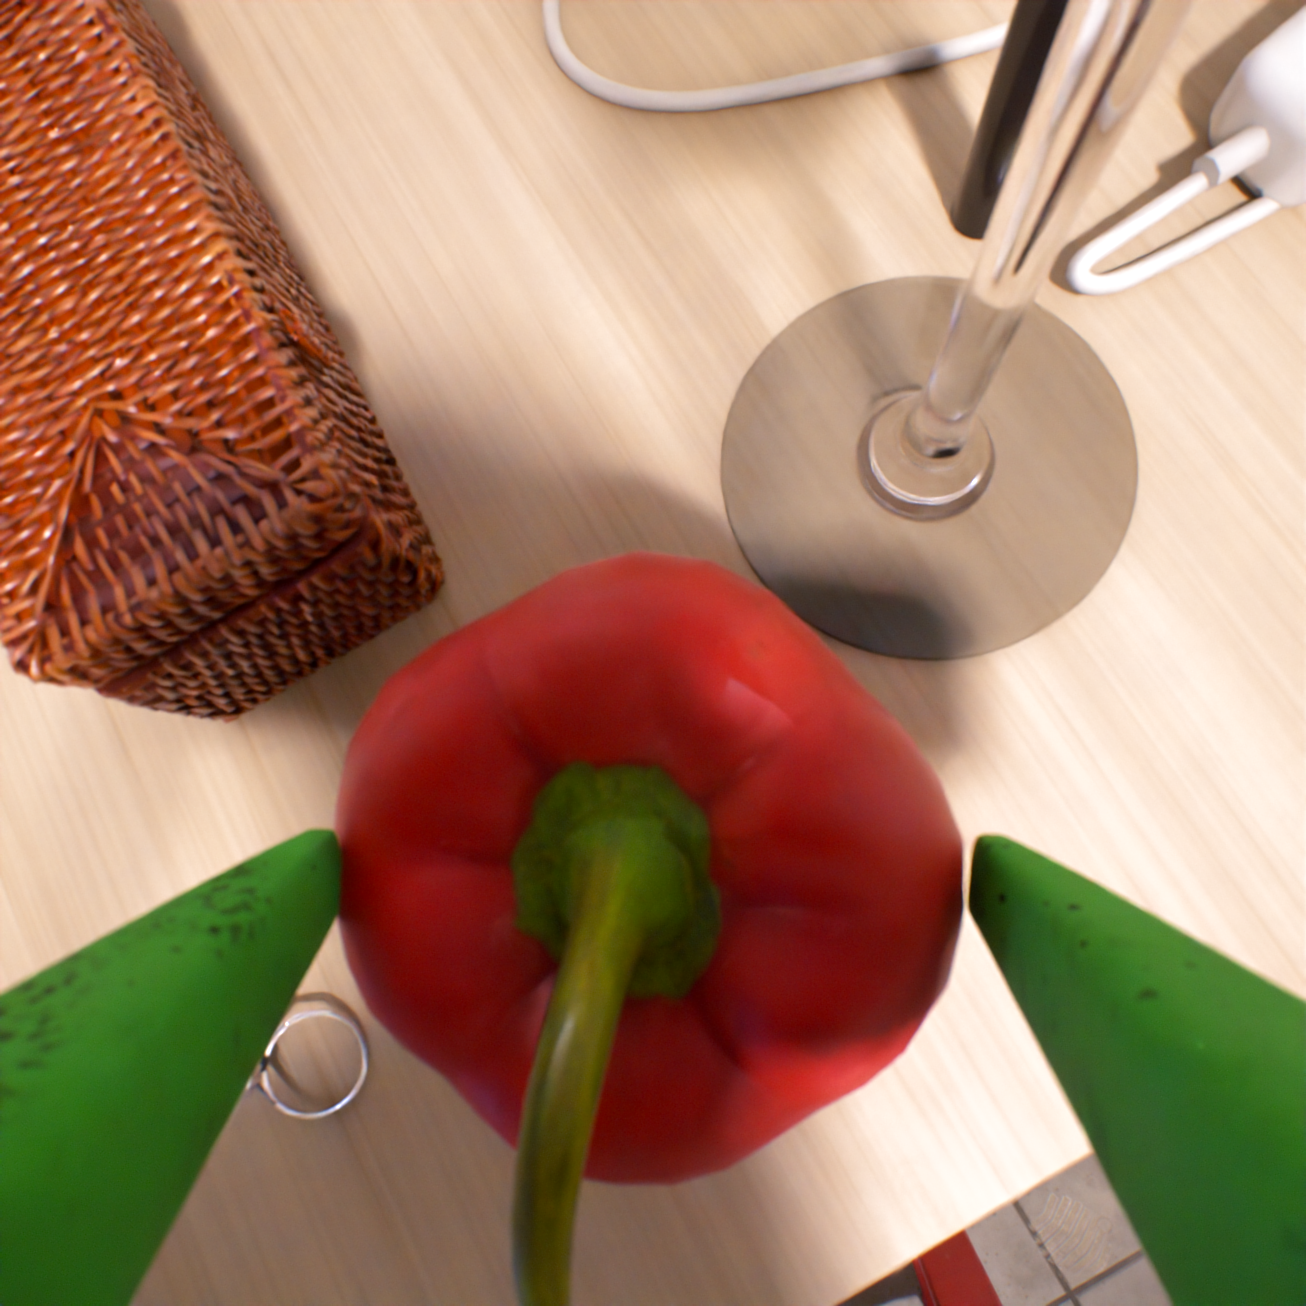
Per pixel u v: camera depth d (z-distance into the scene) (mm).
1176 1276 67
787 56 196
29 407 141
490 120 202
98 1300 63
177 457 136
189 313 142
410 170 202
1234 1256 61
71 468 138
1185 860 156
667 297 188
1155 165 182
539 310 191
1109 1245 966
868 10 196
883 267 184
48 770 183
